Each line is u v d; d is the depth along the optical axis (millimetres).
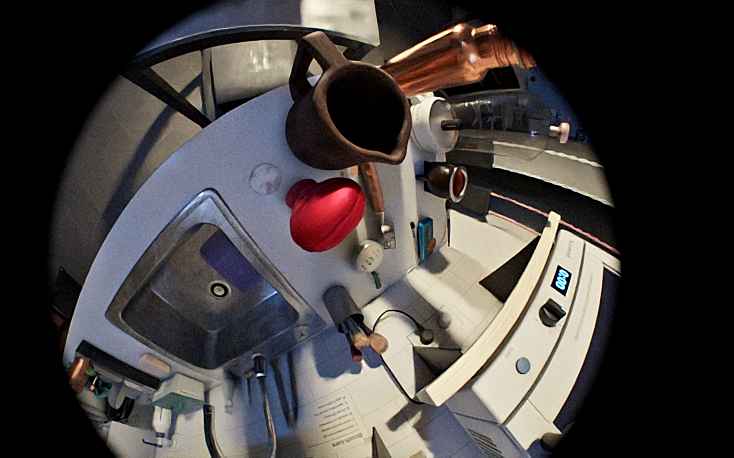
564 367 51
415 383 317
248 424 355
